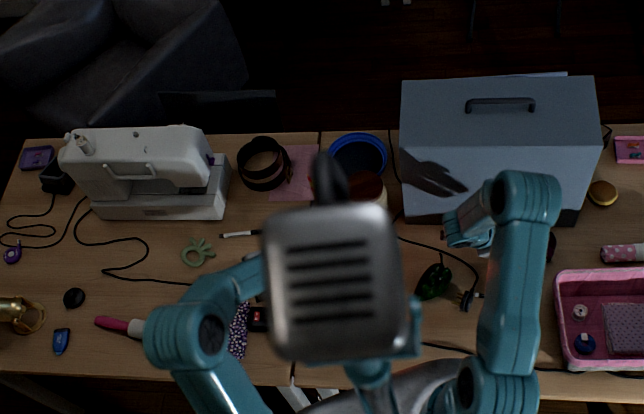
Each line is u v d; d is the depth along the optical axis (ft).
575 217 5.331
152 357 2.879
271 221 1.589
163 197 5.958
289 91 10.074
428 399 3.913
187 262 5.840
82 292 5.848
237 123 6.749
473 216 3.880
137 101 7.450
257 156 6.404
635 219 5.418
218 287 3.063
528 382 3.375
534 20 10.043
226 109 6.624
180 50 7.634
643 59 9.315
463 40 10.059
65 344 5.606
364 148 6.233
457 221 4.230
